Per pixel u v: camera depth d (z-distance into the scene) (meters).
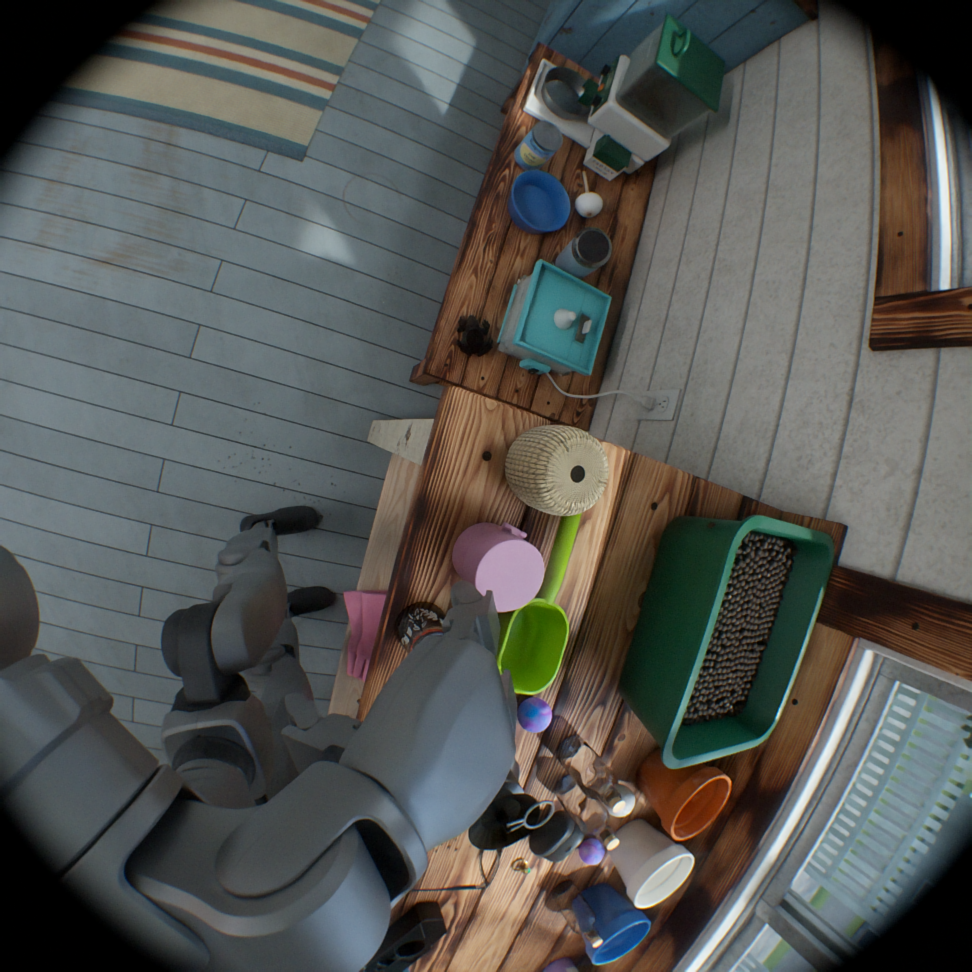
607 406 1.068
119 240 0.830
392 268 1.111
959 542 0.367
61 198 0.743
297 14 0.862
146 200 0.837
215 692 0.432
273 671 0.740
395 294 1.125
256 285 0.985
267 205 0.959
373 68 0.983
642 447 0.915
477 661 0.189
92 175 0.765
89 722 0.105
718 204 0.840
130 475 0.930
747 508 0.529
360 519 1.179
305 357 1.062
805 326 0.610
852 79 0.536
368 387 1.136
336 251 1.047
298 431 1.082
